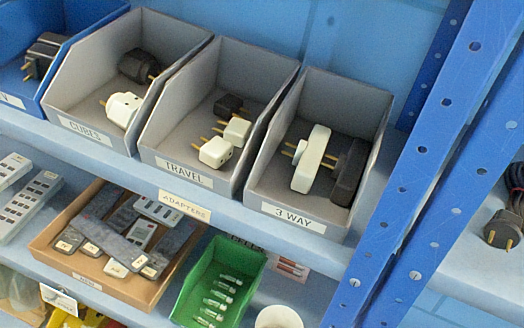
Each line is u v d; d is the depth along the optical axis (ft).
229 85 2.471
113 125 2.155
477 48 2.112
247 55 2.326
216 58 2.366
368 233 1.645
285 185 2.046
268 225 1.881
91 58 2.196
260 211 1.907
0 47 2.275
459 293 1.655
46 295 2.857
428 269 1.635
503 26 1.112
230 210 1.907
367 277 1.773
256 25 2.541
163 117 2.039
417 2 2.175
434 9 2.164
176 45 2.453
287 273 3.083
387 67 2.401
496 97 1.218
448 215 1.476
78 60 2.116
